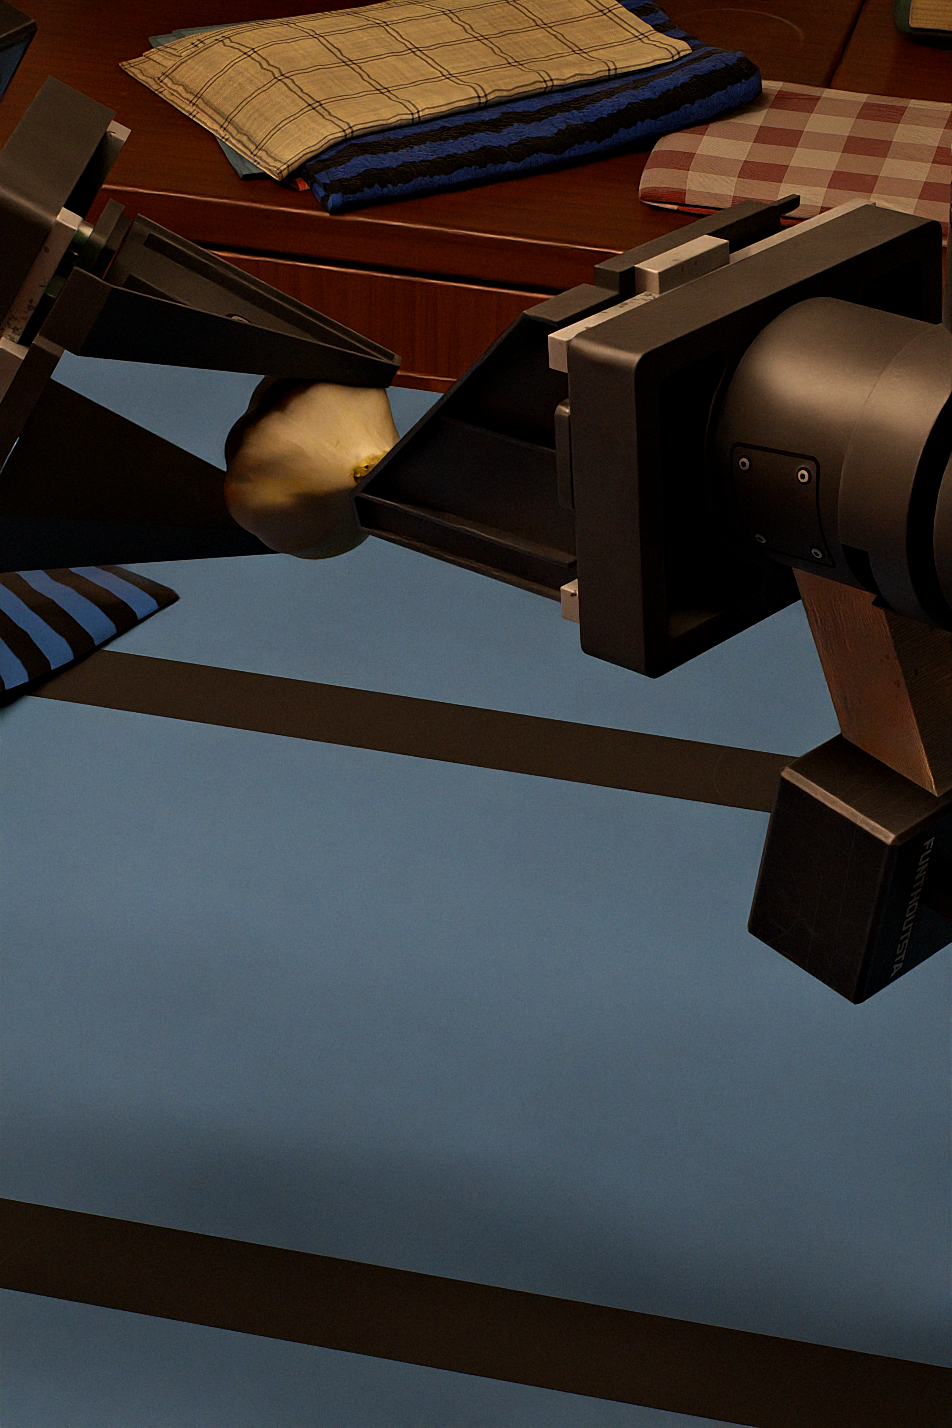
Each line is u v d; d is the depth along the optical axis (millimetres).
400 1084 1093
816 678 1295
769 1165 1065
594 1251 1031
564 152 1685
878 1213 1047
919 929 742
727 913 1172
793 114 1738
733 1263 1028
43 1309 1006
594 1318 1007
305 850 1197
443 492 778
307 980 1137
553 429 745
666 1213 1045
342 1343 996
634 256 726
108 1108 1081
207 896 1174
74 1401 975
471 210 1656
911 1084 1098
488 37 1758
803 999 1133
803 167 1685
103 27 1834
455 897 1176
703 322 703
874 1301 1015
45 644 1284
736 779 1238
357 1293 1013
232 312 831
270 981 1136
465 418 760
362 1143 1069
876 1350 998
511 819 1215
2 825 1206
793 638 1318
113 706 1269
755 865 1195
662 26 1786
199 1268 1021
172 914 1165
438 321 1672
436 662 1299
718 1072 1101
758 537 718
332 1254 1027
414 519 789
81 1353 991
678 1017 1124
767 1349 997
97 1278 1017
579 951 1152
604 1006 1128
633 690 1285
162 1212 1041
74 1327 1000
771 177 1675
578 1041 1113
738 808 1223
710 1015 1125
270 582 1344
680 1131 1077
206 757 1243
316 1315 1005
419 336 1679
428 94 1690
